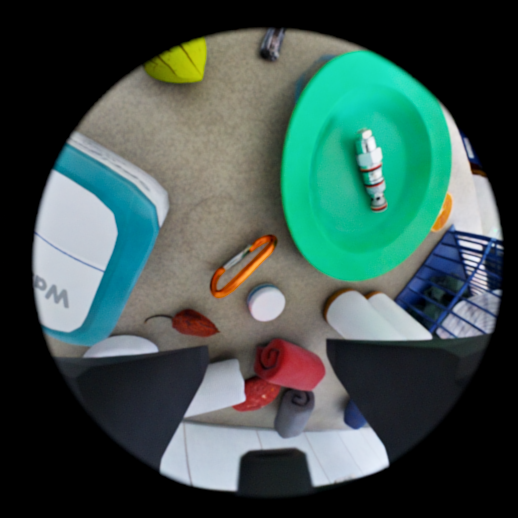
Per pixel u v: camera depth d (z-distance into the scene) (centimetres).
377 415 6.7
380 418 6.5
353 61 13.5
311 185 19.5
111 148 13.6
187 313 20.3
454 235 32.3
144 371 6.0
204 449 26.7
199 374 9.6
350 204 22.3
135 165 14.7
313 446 41.3
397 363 5.8
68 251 8.3
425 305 35.0
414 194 23.7
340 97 15.2
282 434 31.3
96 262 9.0
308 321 28.4
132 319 19.6
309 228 19.0
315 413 42.1
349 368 8.6
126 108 12.8
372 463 46.3
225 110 15.2
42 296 8.5
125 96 12.4
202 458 25.2
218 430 31.2
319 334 30.5
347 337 24.3
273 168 18.4
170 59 9.7
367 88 16.0
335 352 9.9
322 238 20.2
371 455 49.9
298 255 23.3
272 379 22.6
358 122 18.9
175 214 17.2
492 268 30.9
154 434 5.9
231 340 25.1
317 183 20.2
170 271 19.1
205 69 13.5
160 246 17.8
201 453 25.8
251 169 17.8
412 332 23.2
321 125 15.8
